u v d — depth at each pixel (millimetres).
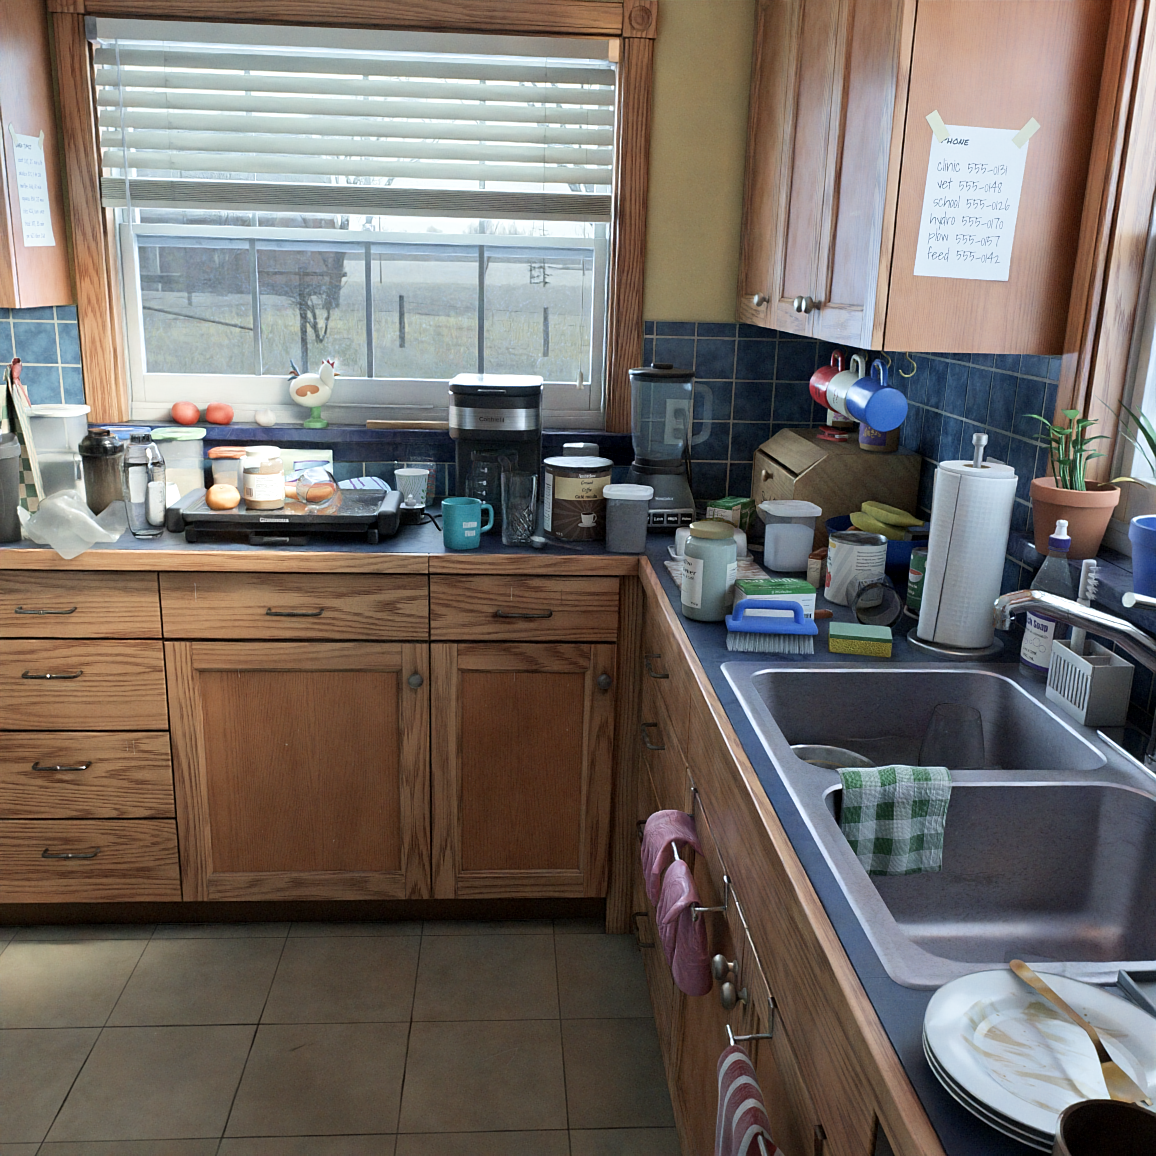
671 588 2086
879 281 1734
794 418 2867
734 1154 1117
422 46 2536
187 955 2460
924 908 1338
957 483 1694
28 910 2543
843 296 1936
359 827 2458
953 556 1719
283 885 2473
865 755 1707
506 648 2359
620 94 2641
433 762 2418
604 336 2850
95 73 2559
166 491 2431
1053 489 1632
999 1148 757
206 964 2430
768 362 2825
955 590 1728
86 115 2564
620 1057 2179
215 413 2756
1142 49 1577
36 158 2468
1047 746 1536
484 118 2601
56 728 2342
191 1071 2108
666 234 2733
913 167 1690
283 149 2593
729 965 1398
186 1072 2105
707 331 2794
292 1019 2261
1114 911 1335
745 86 2654
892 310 1746
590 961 2480
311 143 2605
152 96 2557
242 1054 2157
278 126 2584
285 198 2608
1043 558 1711
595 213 2661
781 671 1665
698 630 1843
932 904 1339
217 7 2519
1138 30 1578
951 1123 778
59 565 2235
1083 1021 815
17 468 2267
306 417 2844
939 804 1308
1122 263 1654
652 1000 2152
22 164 2396
